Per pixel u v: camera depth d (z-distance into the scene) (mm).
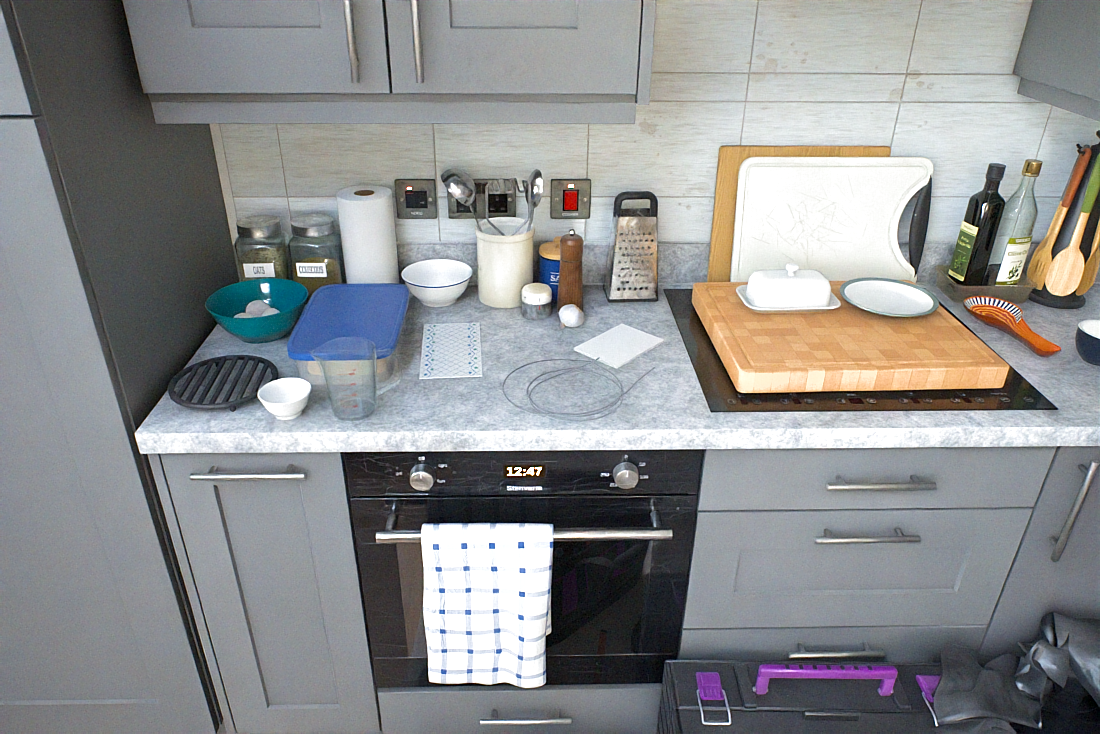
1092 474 1329
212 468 1309
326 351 1360
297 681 1584
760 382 1347
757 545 1430
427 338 1554
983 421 1309
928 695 1438
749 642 1550
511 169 1679
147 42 1242
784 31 1559
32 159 1068
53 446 1300
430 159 1664
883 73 1603
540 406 1341
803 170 1661
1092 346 1454
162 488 1338
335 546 1408
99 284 1197
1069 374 1450
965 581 1485
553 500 1369
